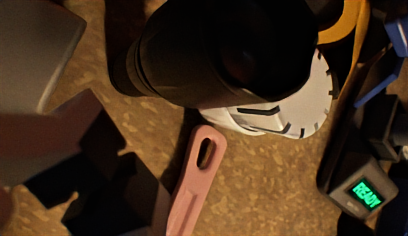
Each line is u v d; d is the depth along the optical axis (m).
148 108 0.194
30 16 0.116
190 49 0.064
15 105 0.116
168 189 0.205
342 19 0.182
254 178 0.245
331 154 0.289
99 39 0.174
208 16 0.056
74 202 0.057
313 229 0.295
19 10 0.113
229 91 0.065
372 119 0.299
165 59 0.075
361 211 0.301
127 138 0.188
